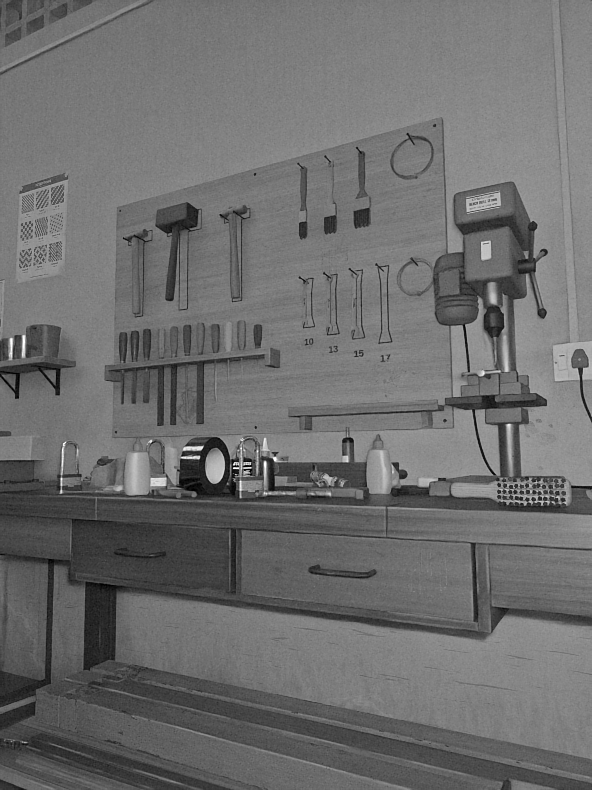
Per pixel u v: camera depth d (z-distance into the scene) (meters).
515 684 1.477
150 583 1.247
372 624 1.664
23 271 2.507
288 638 1.784
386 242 1.716
